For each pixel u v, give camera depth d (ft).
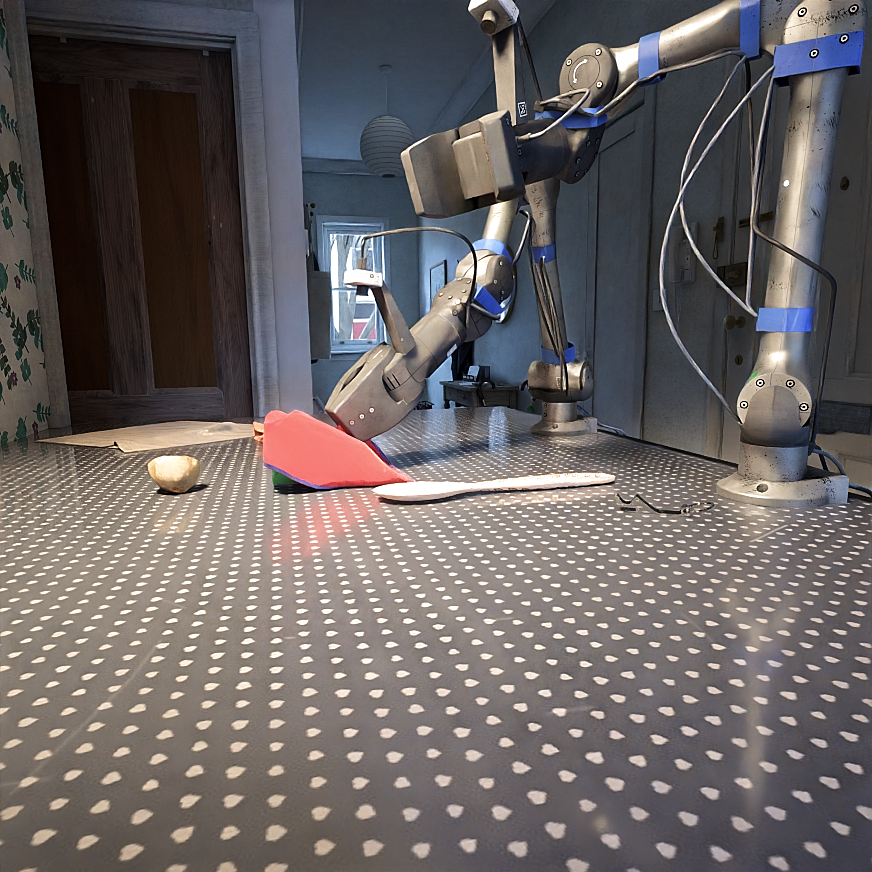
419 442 3.468
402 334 2.525
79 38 5.709
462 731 0.872
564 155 2.249
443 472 2.643
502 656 1.080
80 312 6.106
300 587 1.404
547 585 1.393
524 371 12.944
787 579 1.405
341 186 21.161
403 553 1.622
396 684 0.996
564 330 3.554
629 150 8.760
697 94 7.259
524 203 3.256
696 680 0.994
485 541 1.710
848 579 1.400
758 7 1.934
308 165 20.724
